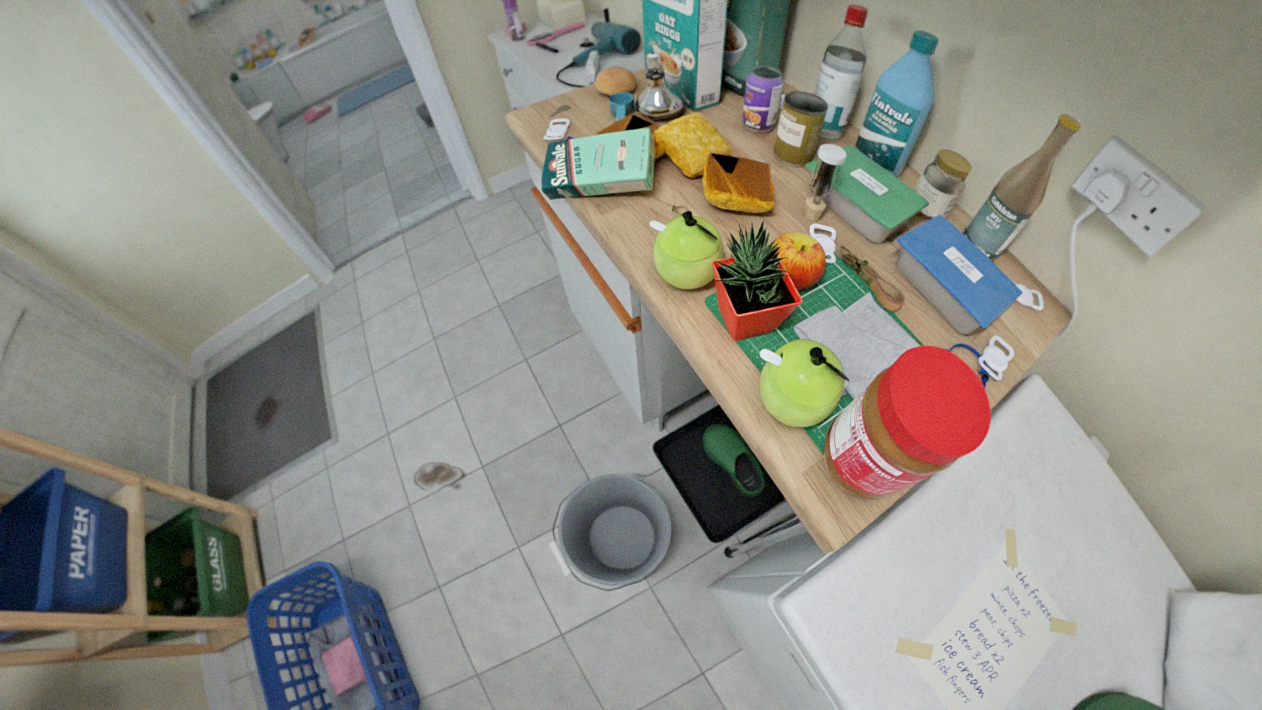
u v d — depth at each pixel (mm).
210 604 939
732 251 422
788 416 412
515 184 2074
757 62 710
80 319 1064
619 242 598
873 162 587
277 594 1001
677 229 487
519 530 1290
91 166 865
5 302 761
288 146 2723
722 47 659
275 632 973
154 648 827
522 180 2076
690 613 1144
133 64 767
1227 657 232
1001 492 448
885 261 559
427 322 1697
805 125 590
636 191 649
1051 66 362
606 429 1433
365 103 2859
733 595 728
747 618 703
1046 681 330
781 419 425
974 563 413
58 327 954
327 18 2873
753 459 1273
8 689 435
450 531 1295
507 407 1493
